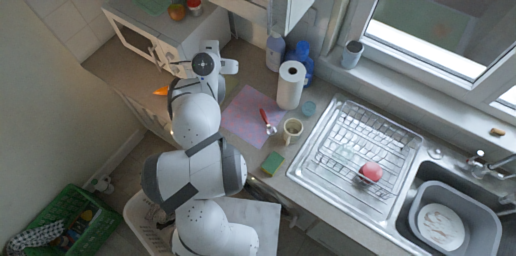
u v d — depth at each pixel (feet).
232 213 3.942
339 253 5.621
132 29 4.311
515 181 3.986
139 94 4.677
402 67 4.021
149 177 1.855
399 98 4.057
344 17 4.016
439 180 4.347
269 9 2.564
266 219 3.904
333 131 4.363
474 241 4.054
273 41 4.296
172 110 2.437
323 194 3.917
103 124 6.176
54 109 4.994
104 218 5.947
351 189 3.966
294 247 6.347
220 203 4.005
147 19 4.212
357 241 3.653
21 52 4.095
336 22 3.781
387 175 4.051
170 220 6.497
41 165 5.340
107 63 4.969
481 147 3.999
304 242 6.392
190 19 4.206
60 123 5.239
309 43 4.335
